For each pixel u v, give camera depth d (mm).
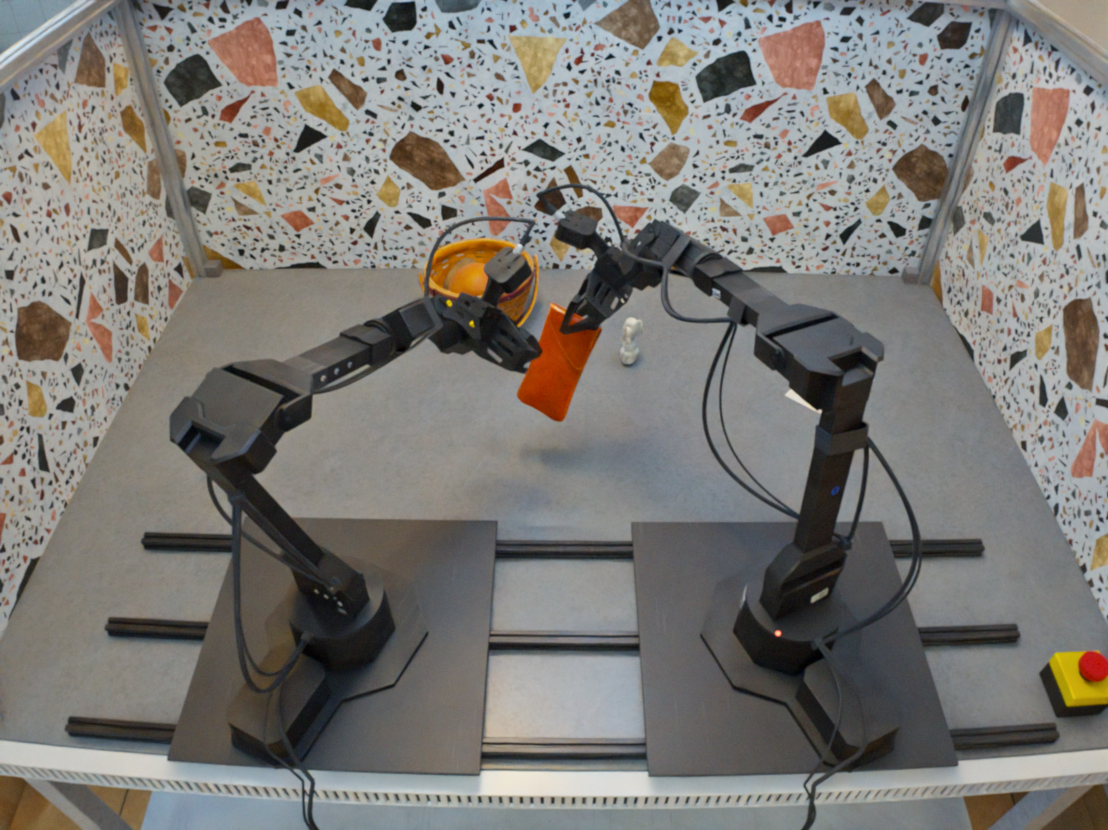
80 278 1261
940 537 1208
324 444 1339
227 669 1008
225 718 959
